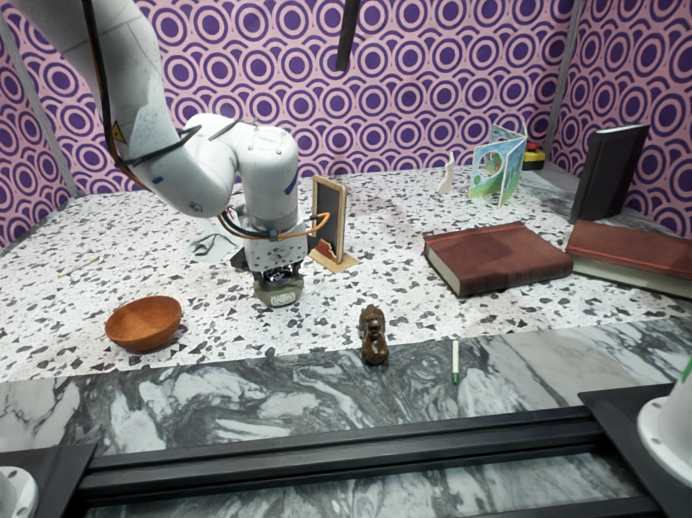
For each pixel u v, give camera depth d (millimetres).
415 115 1307
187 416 555
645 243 806
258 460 450
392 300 758
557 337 652
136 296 813
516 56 1240
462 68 1245
